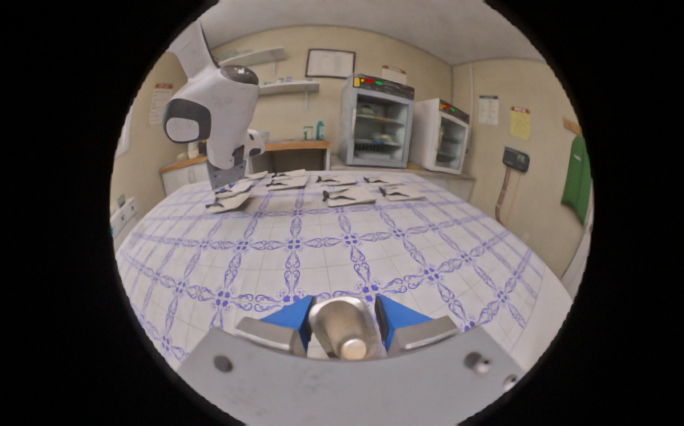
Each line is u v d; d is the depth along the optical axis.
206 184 0.553
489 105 0.879
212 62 0.088
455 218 0.403
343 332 0.066
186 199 0.380
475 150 1.262
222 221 0.298
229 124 0.146
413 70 1.158
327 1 0.343
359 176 0.736
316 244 0.276
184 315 0.069
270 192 0.489
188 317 0.071
